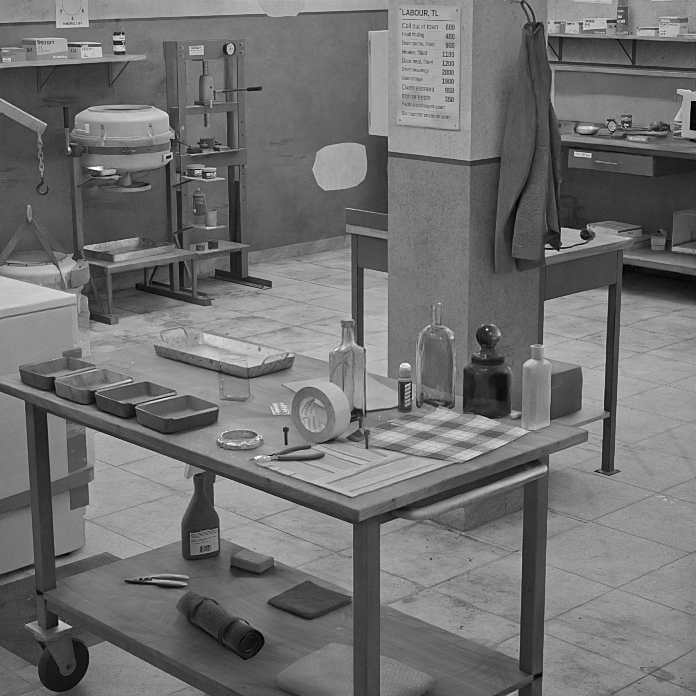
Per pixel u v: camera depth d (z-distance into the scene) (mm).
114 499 5378
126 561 4037
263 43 9271
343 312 8226
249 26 9171
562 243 5334
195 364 3813
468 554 4865
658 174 8326
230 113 8784
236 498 5383
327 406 3159
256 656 3482
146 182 8306
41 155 8313
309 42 9531
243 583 3891
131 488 5490
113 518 5194
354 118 9921
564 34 9099
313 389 3175
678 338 7629
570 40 9332
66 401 3513
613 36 8849
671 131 8573
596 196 9399
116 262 8078
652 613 4420
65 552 4834
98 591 3845
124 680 4023
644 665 4095
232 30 9086
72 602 3780
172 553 4090
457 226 4834
